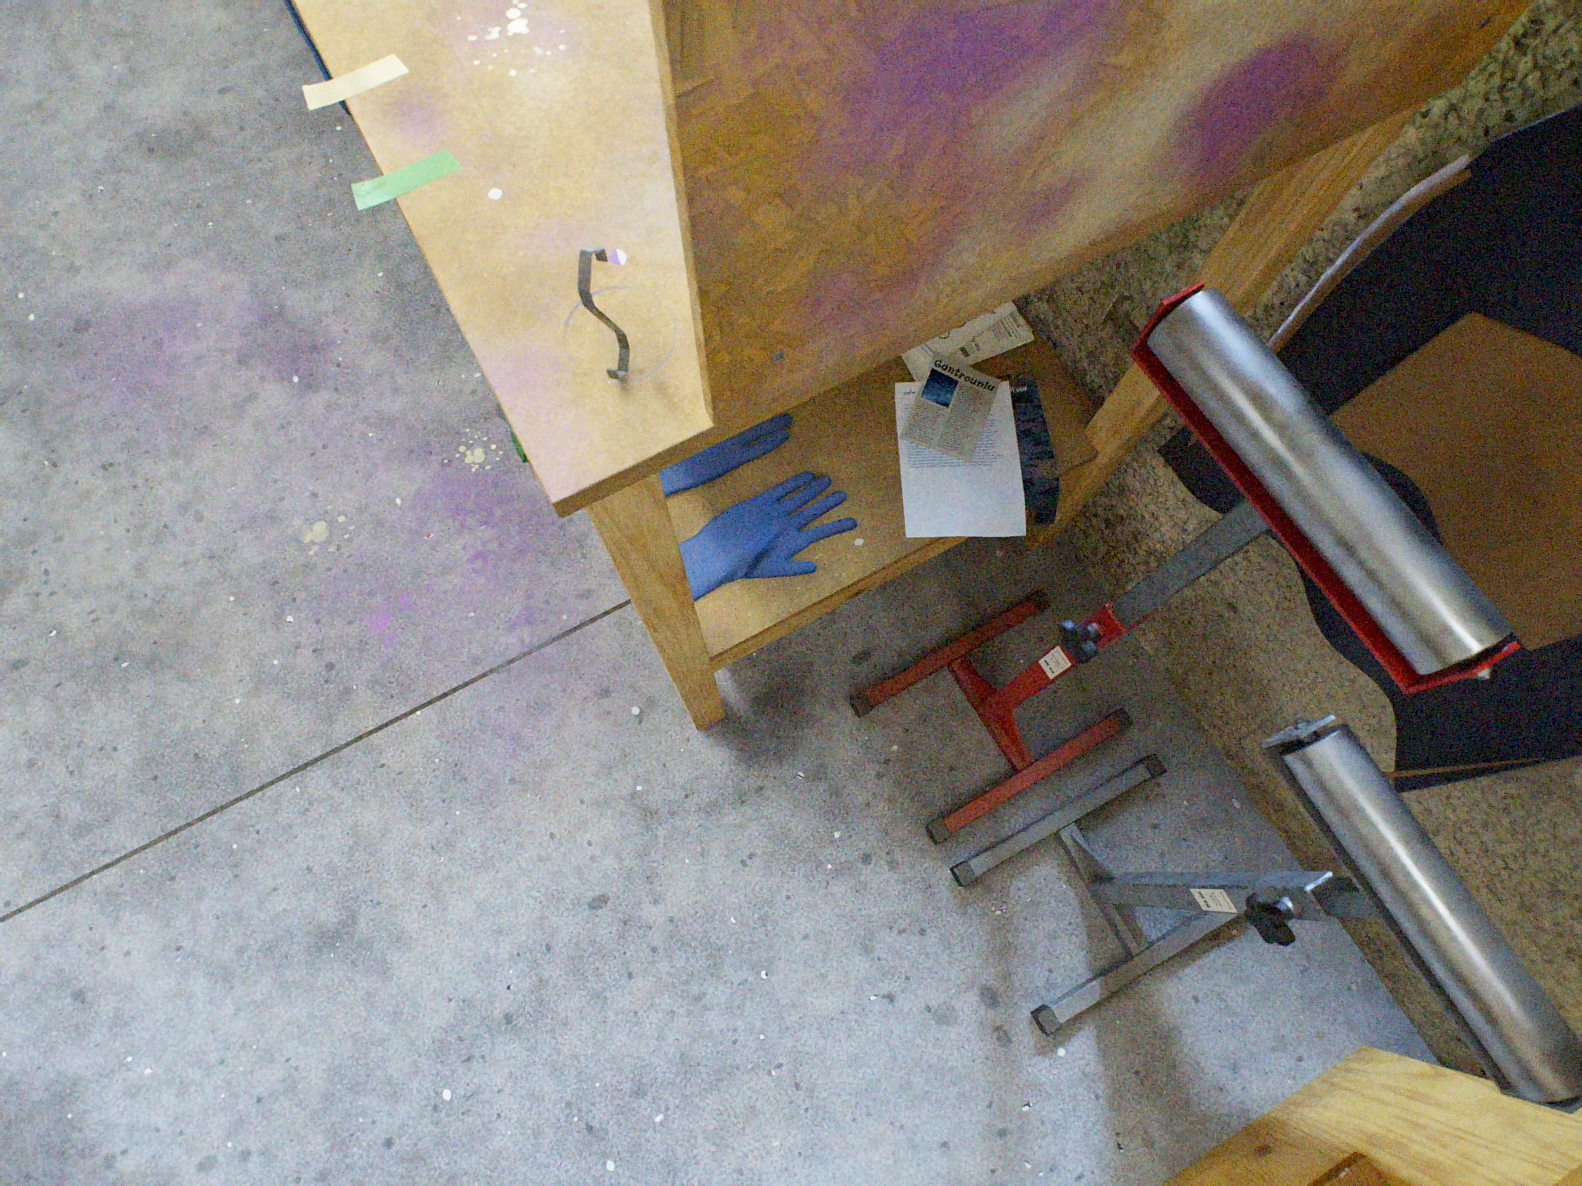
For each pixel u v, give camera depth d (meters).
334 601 1.337
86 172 1.595
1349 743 0.609
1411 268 0.647
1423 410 0.685
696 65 0.269
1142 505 1.147
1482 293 0.599
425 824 1.233
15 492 1.393
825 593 1.010
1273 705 1.101
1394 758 0.952
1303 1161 0.988
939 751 1.267
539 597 1.340
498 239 0.516
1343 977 1.173
